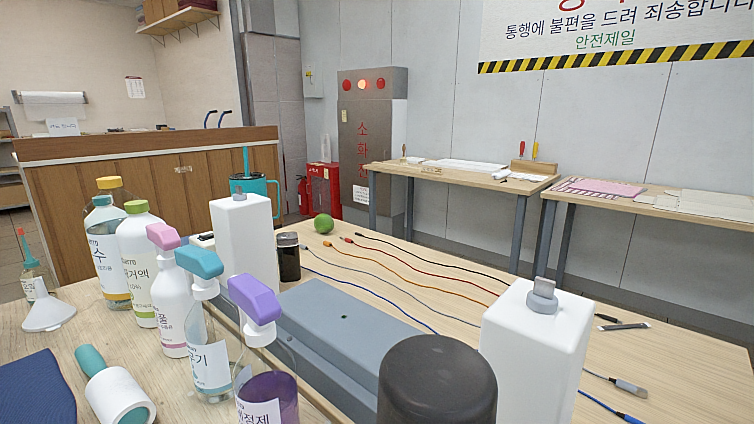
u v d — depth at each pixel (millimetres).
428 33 2617
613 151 2008
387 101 2746
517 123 2331
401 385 185
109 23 4541
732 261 1775
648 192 1728
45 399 494
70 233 2165
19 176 4190
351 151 3147
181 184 2602
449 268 932
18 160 1918
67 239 2159
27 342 615
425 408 172
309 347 559
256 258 727
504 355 318
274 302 351
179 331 560
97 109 4620
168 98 4988
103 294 707
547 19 2079
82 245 2222
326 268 933
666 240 1936
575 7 1974
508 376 320
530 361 302
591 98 2021
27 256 703
